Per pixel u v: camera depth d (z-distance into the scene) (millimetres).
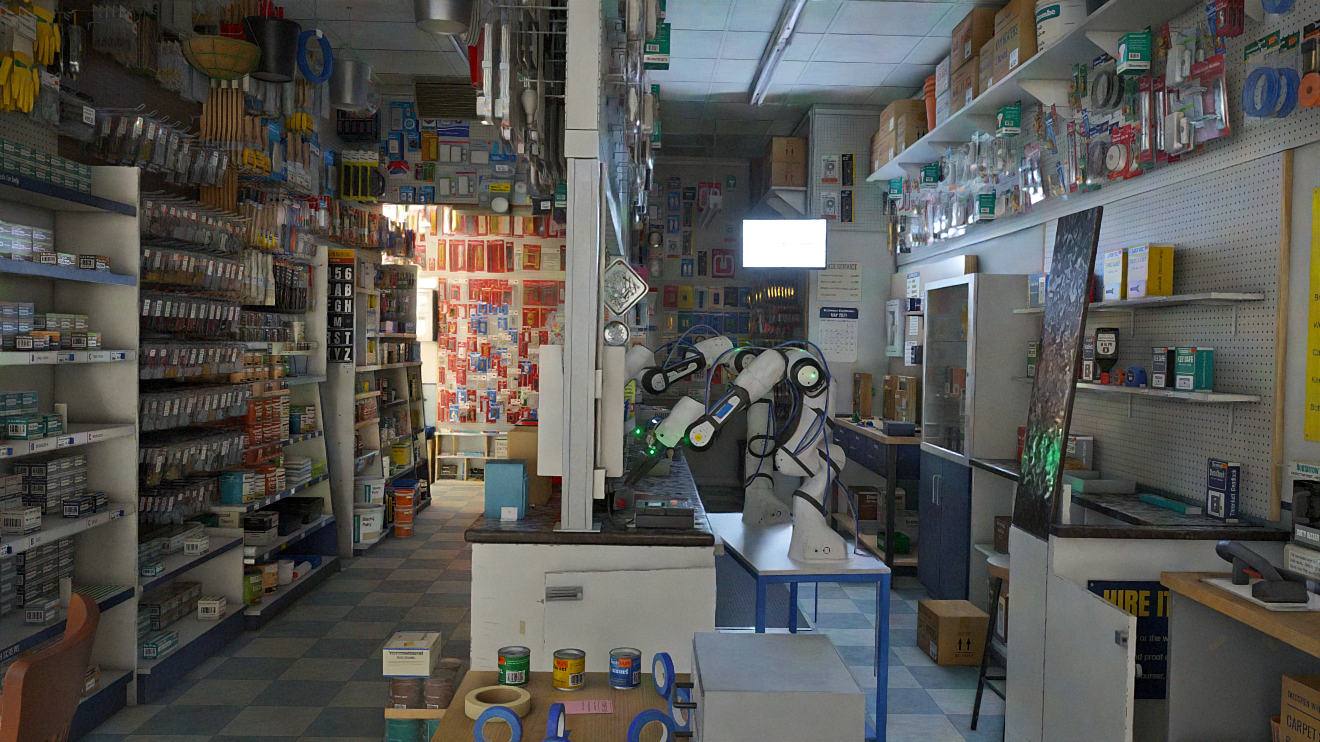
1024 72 4567
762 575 3287
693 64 6848
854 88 7398
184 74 4658
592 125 3033
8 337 3367
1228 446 3394
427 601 5581
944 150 6131
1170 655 2658
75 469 3784
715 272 10090
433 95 7334
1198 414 3580
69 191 3425
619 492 3471
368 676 4328
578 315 3067
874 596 5898
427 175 7761
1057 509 3184
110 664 3923
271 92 5404
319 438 6206
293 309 5905
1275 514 3142
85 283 3882
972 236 6082
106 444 3900
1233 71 3408
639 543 3072
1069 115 4691
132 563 3914
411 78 7375
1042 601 3174
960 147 5769
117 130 4100
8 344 3368
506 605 3067
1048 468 3210
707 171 9517
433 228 10102
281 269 5546
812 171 7893
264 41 4571
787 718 1272
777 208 8627
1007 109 4848
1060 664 2972
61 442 3401
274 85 5450
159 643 4070
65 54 3609
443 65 7008
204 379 4955
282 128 6282
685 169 10211
